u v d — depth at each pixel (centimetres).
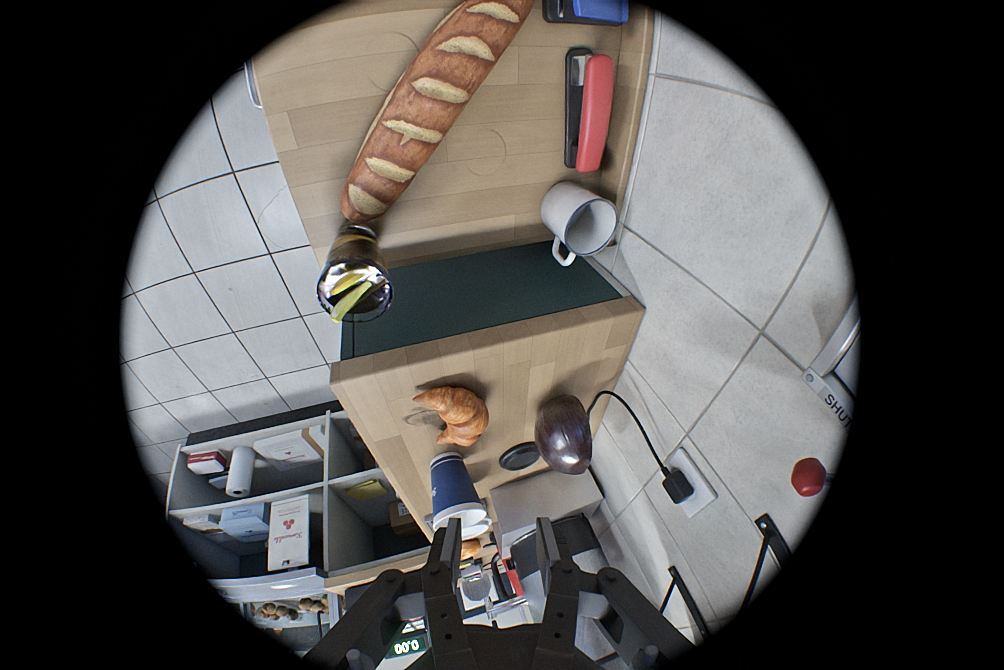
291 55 27.3
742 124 25.9
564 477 76.5
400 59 31.0
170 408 138.5
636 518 62.1
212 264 104.9
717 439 38.5
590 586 12.8
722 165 29.6
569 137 41.4
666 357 45.2
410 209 42.7
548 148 42.4
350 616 10.6
